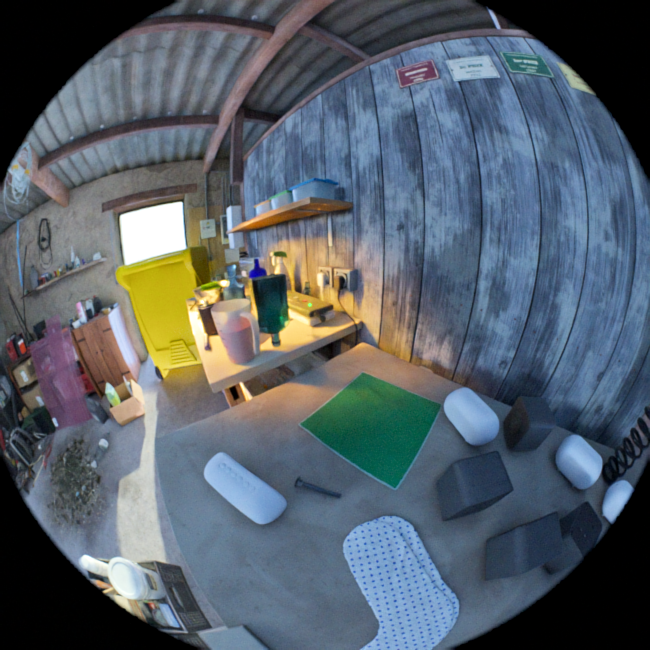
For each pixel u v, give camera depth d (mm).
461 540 121
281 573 112
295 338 677
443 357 568
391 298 672
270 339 675
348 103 476
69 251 912
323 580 105
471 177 339
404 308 642
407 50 194
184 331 1658
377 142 488
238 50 372
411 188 483
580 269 186
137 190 1371
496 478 144
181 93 583
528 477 161
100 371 1206
